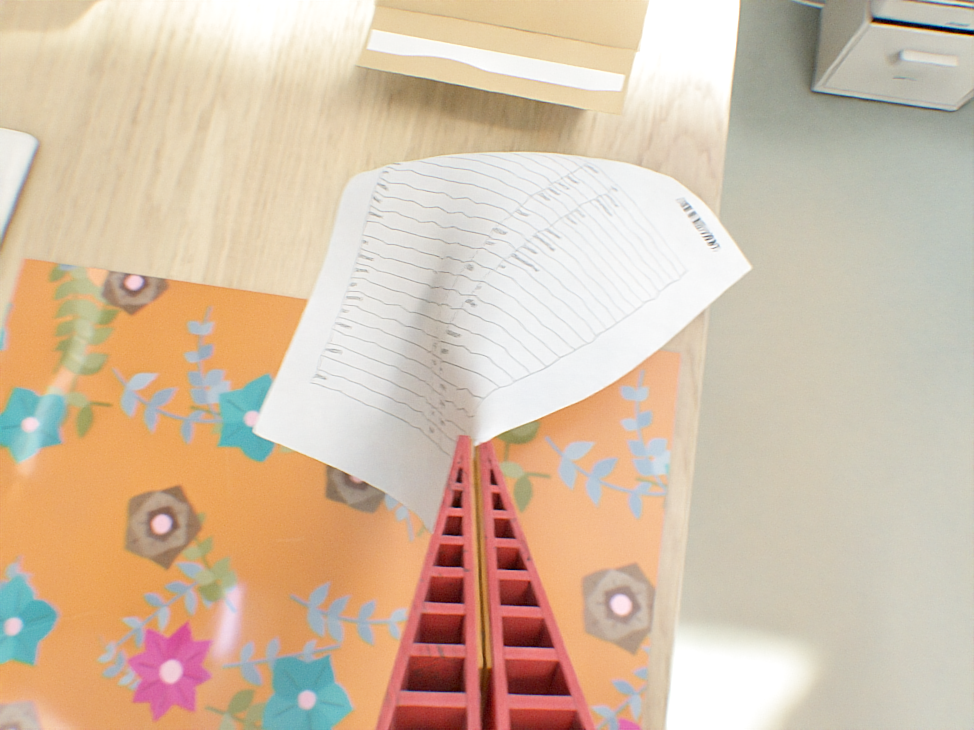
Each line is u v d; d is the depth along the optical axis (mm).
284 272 365
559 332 254
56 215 379
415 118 380
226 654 325
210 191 377
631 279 292
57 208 380
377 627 325
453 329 268
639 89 377
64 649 330
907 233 1278
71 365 359
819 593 1158
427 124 379
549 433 339
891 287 1259
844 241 1281
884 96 1307
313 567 332
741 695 1131
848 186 1303
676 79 377
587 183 318
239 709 320
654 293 294
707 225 343
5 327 365
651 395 341
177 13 402
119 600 333
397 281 345
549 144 373
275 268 366
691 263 323
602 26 328
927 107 1328
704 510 1194
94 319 364
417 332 329
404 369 333
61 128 390
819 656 1138
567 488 333
